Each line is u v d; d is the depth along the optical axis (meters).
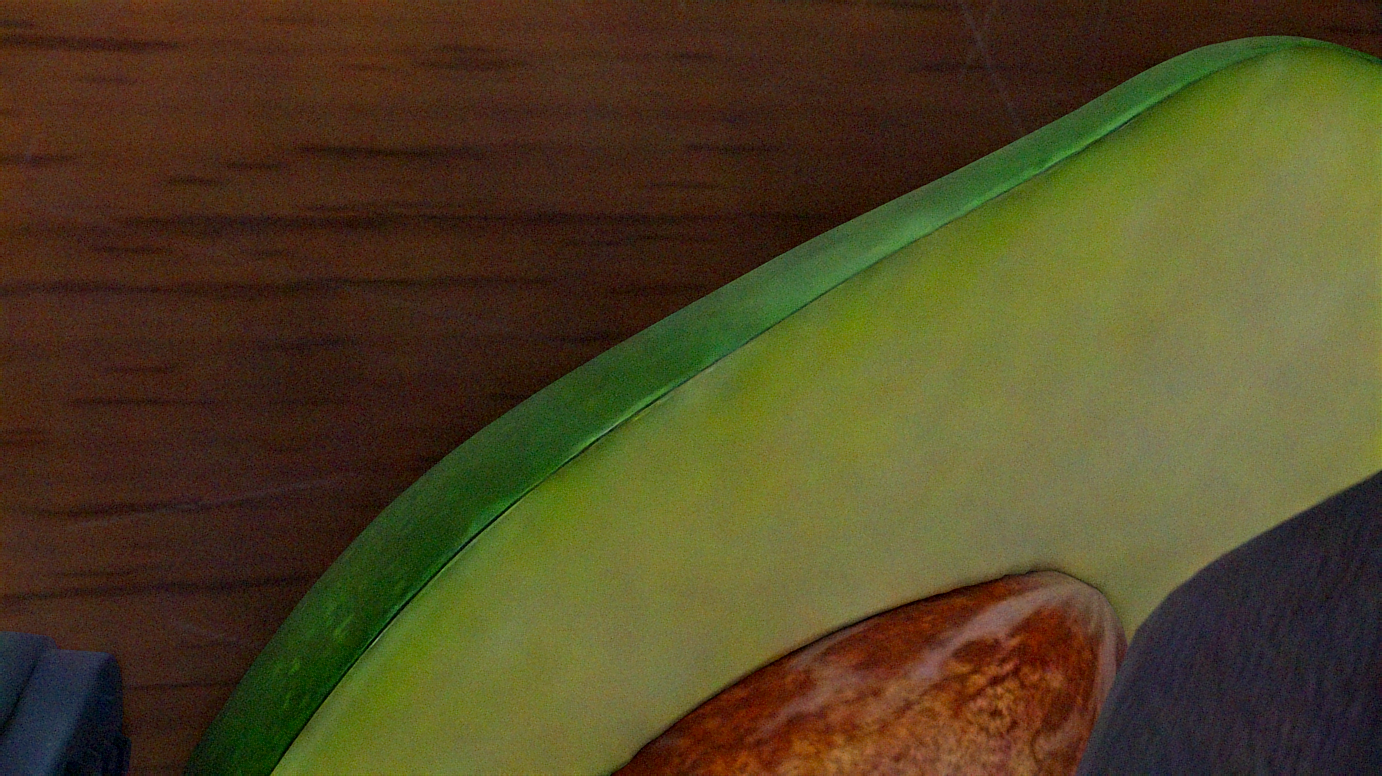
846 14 0.167
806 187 0.172
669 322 0.152
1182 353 0.162
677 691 0.148
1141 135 0.156
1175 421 0.164
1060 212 0.154
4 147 0.151
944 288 0.151
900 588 0.155
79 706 0.142
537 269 0.168
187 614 0.170
